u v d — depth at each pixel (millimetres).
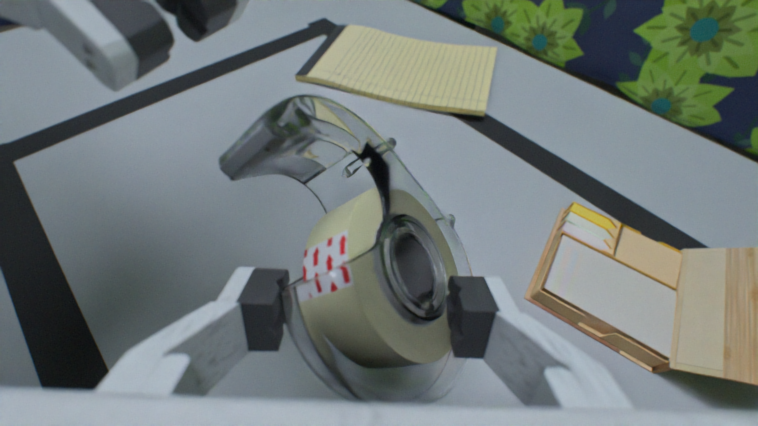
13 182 264
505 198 271
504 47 418
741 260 201
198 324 75
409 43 403
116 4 62
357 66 365
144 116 317
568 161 299
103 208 252
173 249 233
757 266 193
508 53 409
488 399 184
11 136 295
